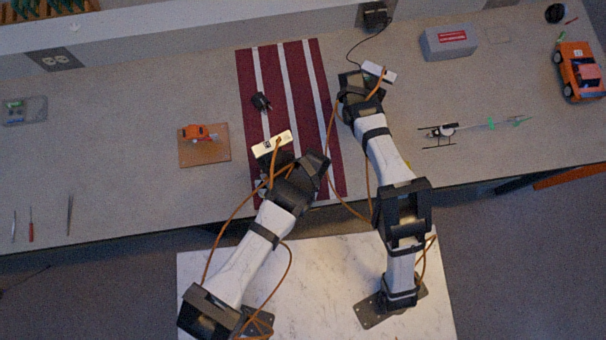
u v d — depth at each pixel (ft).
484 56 3.748
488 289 5.498
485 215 5.791
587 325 5.338
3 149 3.574
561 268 5.557
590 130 3.517
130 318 5.480
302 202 2.138
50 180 3.482
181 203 3.400
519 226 5.736
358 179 3.431
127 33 3.440
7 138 3.604
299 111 3.620
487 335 5.330
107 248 5.761
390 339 3.111
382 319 3.124
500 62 3.727
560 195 5.853
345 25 3.789
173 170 3.486
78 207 3.408
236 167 3.483
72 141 3.583
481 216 5.788
